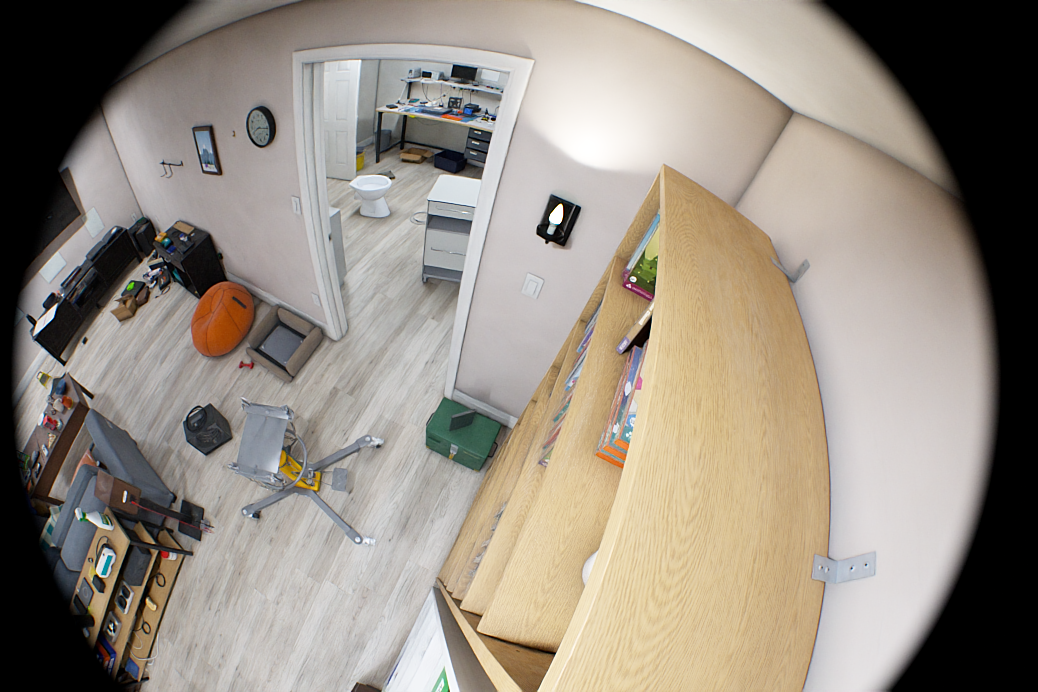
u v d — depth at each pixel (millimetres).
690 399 231
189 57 585
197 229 1960
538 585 376
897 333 186
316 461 1986
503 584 370
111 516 752
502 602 357
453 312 2802
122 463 1001
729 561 172
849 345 274
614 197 955
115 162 1350
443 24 588
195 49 552
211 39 529
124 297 1838
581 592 379
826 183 339
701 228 395
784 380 279
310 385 2227
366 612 1588
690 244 355
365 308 2647
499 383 2056
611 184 922
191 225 1988
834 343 307
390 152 4117
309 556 1669
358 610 1581
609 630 142
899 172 154
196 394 1909
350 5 517
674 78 550
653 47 496
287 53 679
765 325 318
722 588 161
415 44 653
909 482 130
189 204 1731
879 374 209
